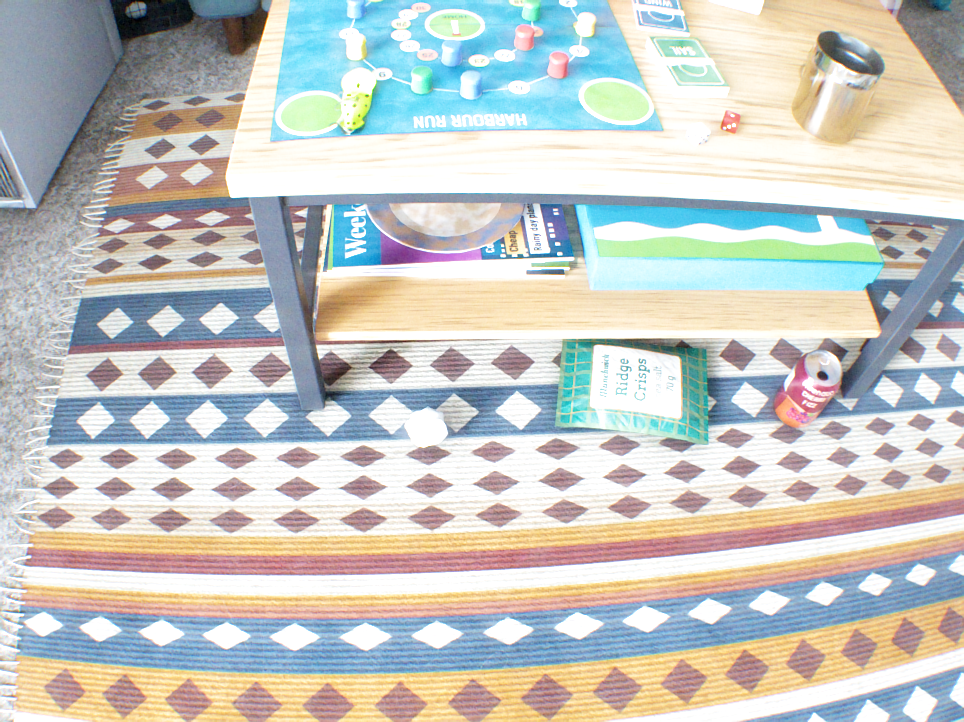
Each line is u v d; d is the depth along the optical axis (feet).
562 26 2.532
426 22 2.516
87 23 4.094
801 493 3.136
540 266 3.080
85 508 3.001
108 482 3.073
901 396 3.417
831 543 3.006
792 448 3.256
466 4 2.591
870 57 2.140
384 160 2.133
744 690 2.671
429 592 2.888
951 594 2.852
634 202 2.311
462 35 2.475
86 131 4.313
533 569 2.948
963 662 2.672
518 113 2.250
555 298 3.038
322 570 2.919
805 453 3.242
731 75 2.445
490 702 2.657
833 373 3.042
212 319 3.543
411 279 3.068
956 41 5.489
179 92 4.503
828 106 2.163
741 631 2.805
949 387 3.454
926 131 2.379
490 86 2.319
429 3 2.588
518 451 3.226
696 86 2.320
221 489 3.085
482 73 2.356
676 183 2.165
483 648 2.772
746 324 3.002
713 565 2.960
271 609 2.822
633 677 2.712
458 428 3.277
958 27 5.658
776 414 3.349
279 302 2.652
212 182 4.035
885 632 2.776
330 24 2.503
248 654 2.719
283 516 3.035
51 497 3.024
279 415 3.283
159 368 3.389
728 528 3.049
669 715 2.626
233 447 3.192
